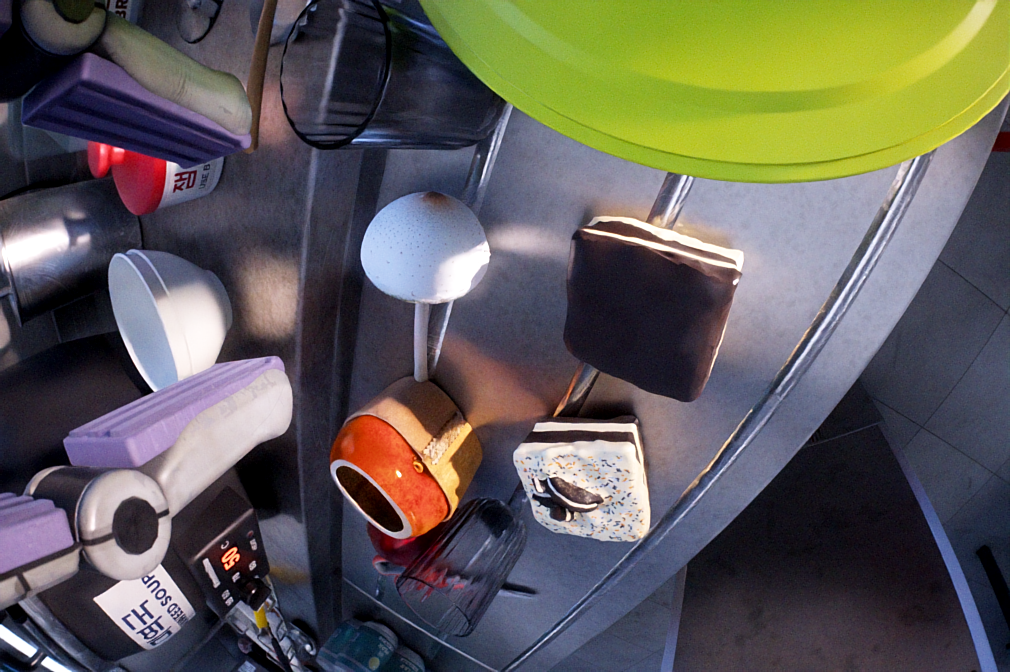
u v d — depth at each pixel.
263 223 0.245
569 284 0.188
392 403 0.274
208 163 0.225
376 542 0.304
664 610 1.523
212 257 0.282
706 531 0.273
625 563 0.310
